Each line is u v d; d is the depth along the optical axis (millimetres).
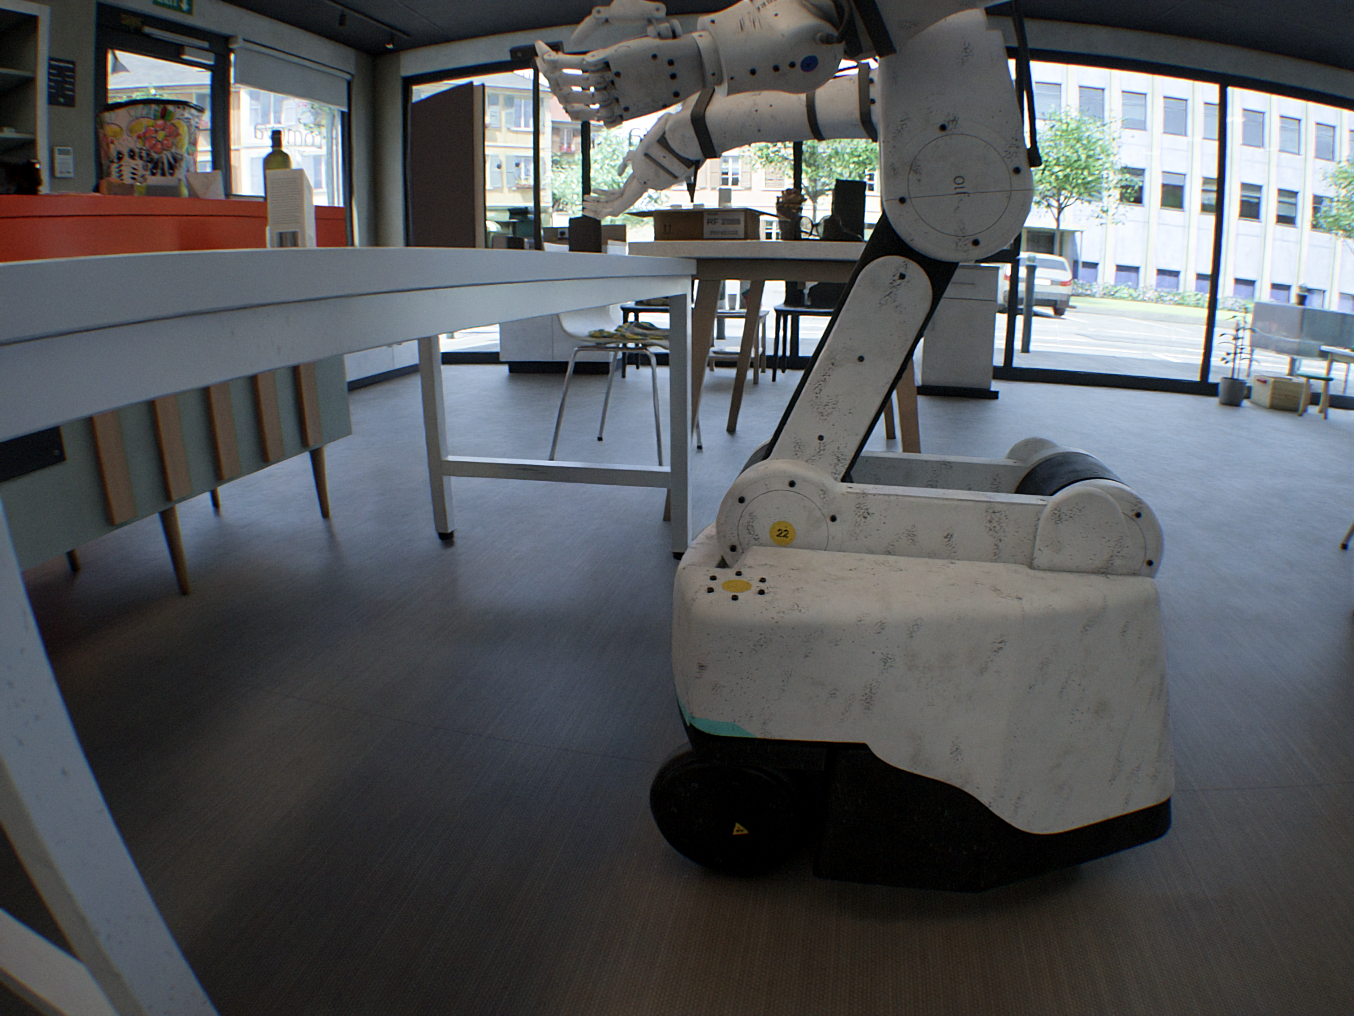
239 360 374
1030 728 672
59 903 256
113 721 987
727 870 788
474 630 1386
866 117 888
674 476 1687
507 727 1083
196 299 326
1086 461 831
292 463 2613
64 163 2534
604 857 826
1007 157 653
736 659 678
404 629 1378
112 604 1396
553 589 1578
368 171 5014
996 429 3210
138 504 1258
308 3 3581
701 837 780
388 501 2166
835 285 4603
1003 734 667
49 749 250
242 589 1518
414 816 874
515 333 4741
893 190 688
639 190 1159
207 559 1679
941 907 736
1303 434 3325
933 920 719
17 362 235
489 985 634
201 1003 319
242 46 3530
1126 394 4368
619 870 806
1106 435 3140
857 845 707
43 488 1029
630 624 1427
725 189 1716
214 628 1331
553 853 829
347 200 4886
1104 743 691
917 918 724
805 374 807
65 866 249
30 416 244
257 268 368
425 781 945
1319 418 3845
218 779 895
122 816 786
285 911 691
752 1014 613
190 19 3088
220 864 742
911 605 670
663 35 575
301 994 588
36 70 2011
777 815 748
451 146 881
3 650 231
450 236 920
